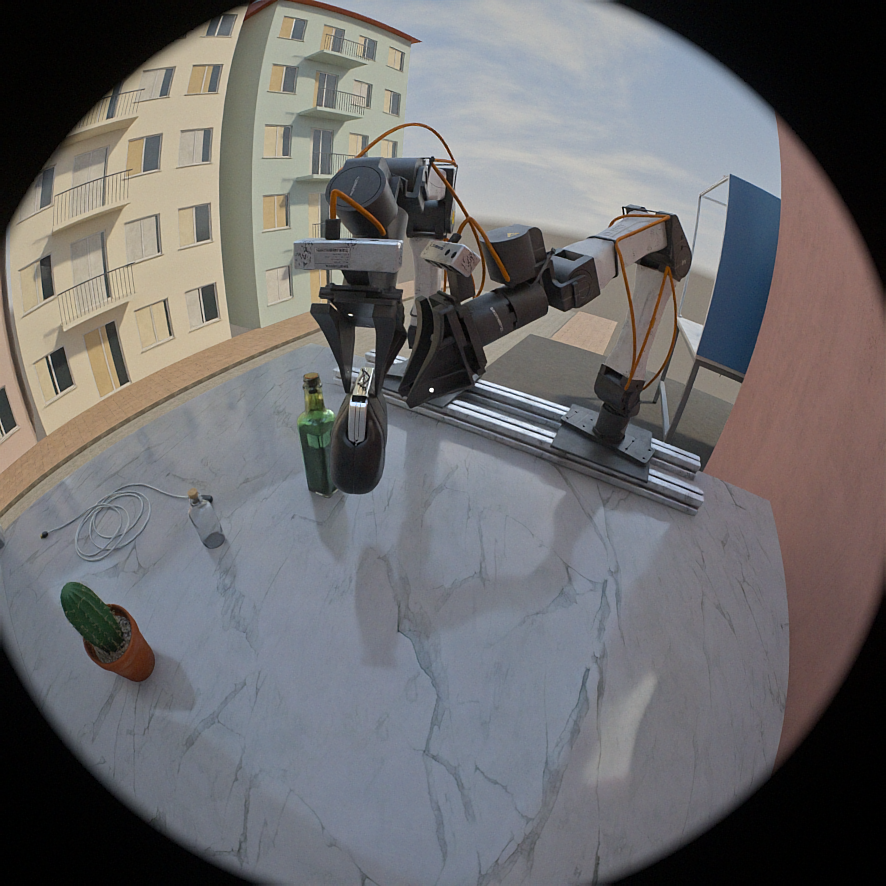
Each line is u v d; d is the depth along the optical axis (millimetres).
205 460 650
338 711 325
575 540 549
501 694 353
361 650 391
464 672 376
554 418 810
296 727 301
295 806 220
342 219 301
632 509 608
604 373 629
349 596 453
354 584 469
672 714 302
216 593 426
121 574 410
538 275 389
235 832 167
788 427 816
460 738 308
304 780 249
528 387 2863
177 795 180
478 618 437
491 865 172
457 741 305
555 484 658
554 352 3572
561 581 486
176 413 784
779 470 821
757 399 1145
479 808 237
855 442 412
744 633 375
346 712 325
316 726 306
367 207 280
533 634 418
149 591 402
